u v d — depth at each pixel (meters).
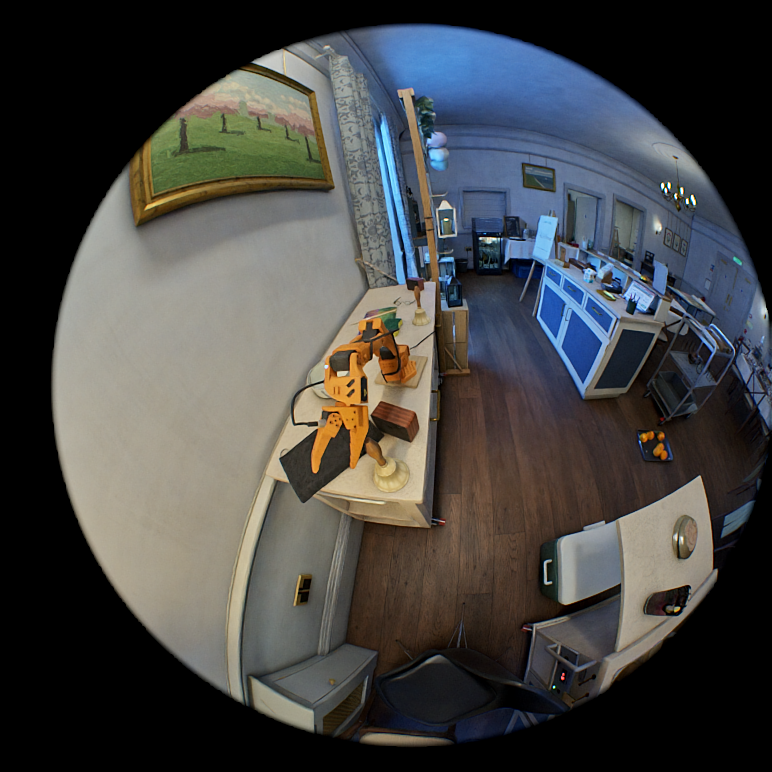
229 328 0.407
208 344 0.346
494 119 1.406
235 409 0.432
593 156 1.438
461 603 0.703
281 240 0.544
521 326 2.306
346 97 0.371
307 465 0.464
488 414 1.540
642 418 1.157
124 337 0.124
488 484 1.175
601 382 1.248
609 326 0.977
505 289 3.140
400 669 0.262
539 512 0.977
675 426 0.954
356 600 0.757
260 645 0.181
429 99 0.431
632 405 1.273
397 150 1.436
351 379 0.288
